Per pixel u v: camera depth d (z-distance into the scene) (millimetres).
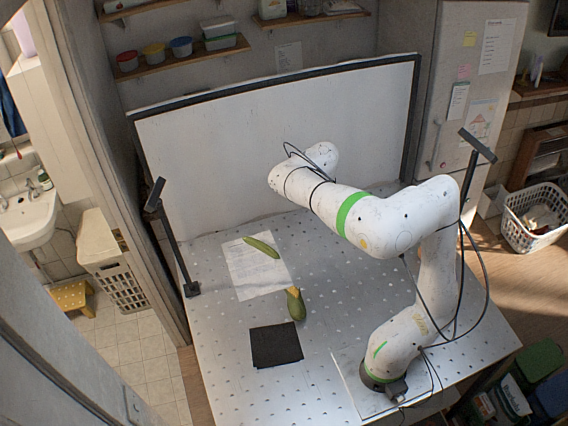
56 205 2090
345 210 955
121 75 1743
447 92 1839
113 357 2306
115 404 730
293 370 1318
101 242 2156
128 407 784
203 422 2025
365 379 1239
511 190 2901
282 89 1412
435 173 2213
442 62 1709
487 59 1763
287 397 1253
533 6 1914
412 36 1817
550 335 2189
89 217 2298
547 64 2258
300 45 2126
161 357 2307
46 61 1070
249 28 1975
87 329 2444
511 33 1688
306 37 2103
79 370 618
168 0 1563
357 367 1297
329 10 1868
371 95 1551
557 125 2615
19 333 454
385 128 1707
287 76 1360
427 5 1611
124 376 2218
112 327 2455
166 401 2112
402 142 1778
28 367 474
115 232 1623
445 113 1928
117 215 1554
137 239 1688
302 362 1337
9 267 480
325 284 1550
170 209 1610
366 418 1173
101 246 2135
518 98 2352
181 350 2338
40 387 487
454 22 1575
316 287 1543
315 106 1513
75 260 2649
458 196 954
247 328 1439
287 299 1485
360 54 2269
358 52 2257
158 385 2181
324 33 2115
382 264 1596
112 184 1466
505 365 2105
